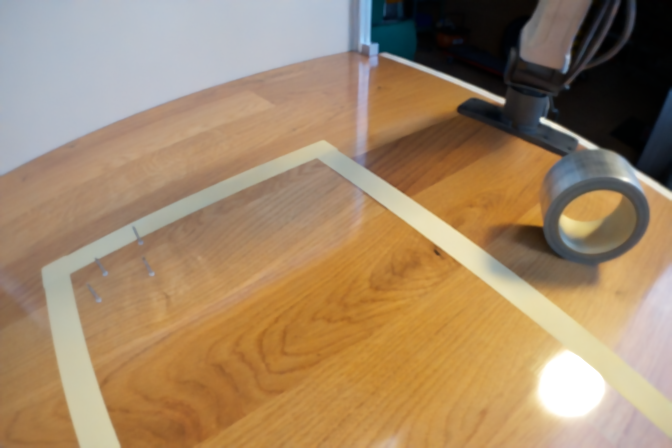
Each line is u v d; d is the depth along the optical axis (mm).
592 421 213
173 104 607
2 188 451
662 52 2874
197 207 393
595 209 384
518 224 366
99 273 327
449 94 611
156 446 215
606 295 294
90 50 472
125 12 471
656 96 3103
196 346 273
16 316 286
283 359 266
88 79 498
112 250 348
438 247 345
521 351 262
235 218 379
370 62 733
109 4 446
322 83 643
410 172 433
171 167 455
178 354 268
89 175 454
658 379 227
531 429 217
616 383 231
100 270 329
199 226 372
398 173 431
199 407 237
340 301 303
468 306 295
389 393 245
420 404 238
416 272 323
